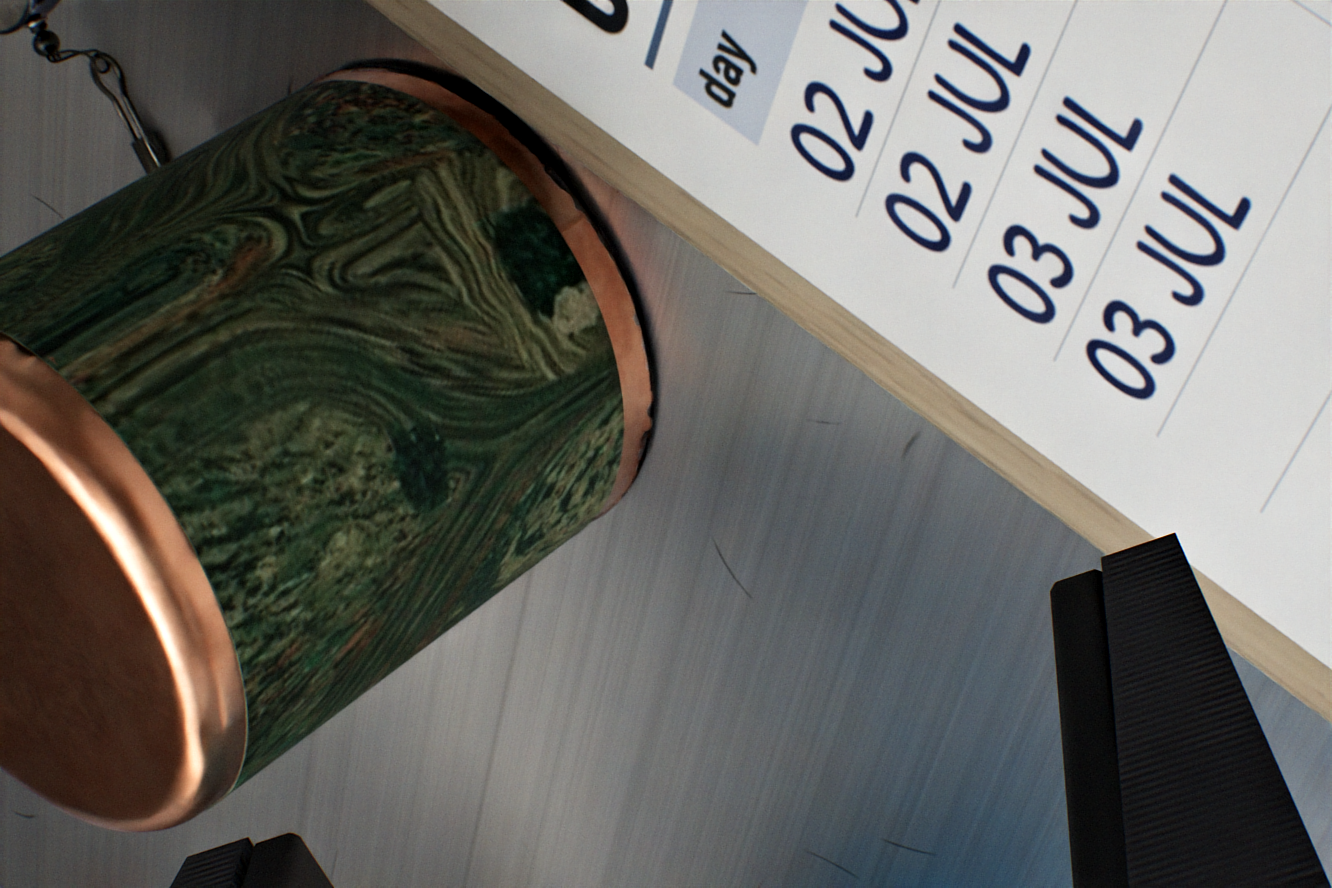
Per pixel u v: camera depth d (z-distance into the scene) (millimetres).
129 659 362
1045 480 370
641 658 451
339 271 380
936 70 346
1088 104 333
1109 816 82
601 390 405
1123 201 337
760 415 404
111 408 354
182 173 395
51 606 369
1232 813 78
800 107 364
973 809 417
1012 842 415
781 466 407
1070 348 354
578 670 463
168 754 367
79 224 386
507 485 394
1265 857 76
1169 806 80
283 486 364
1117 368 351
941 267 362
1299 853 75
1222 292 334
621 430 412
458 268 389
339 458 370
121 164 477
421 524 382
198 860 102
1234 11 314
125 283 369
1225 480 348
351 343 375
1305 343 330
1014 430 367
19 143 494
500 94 402
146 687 362
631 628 449
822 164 366
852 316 378
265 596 362
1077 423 360
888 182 360
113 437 352
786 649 426
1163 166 331
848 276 373
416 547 382
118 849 605
